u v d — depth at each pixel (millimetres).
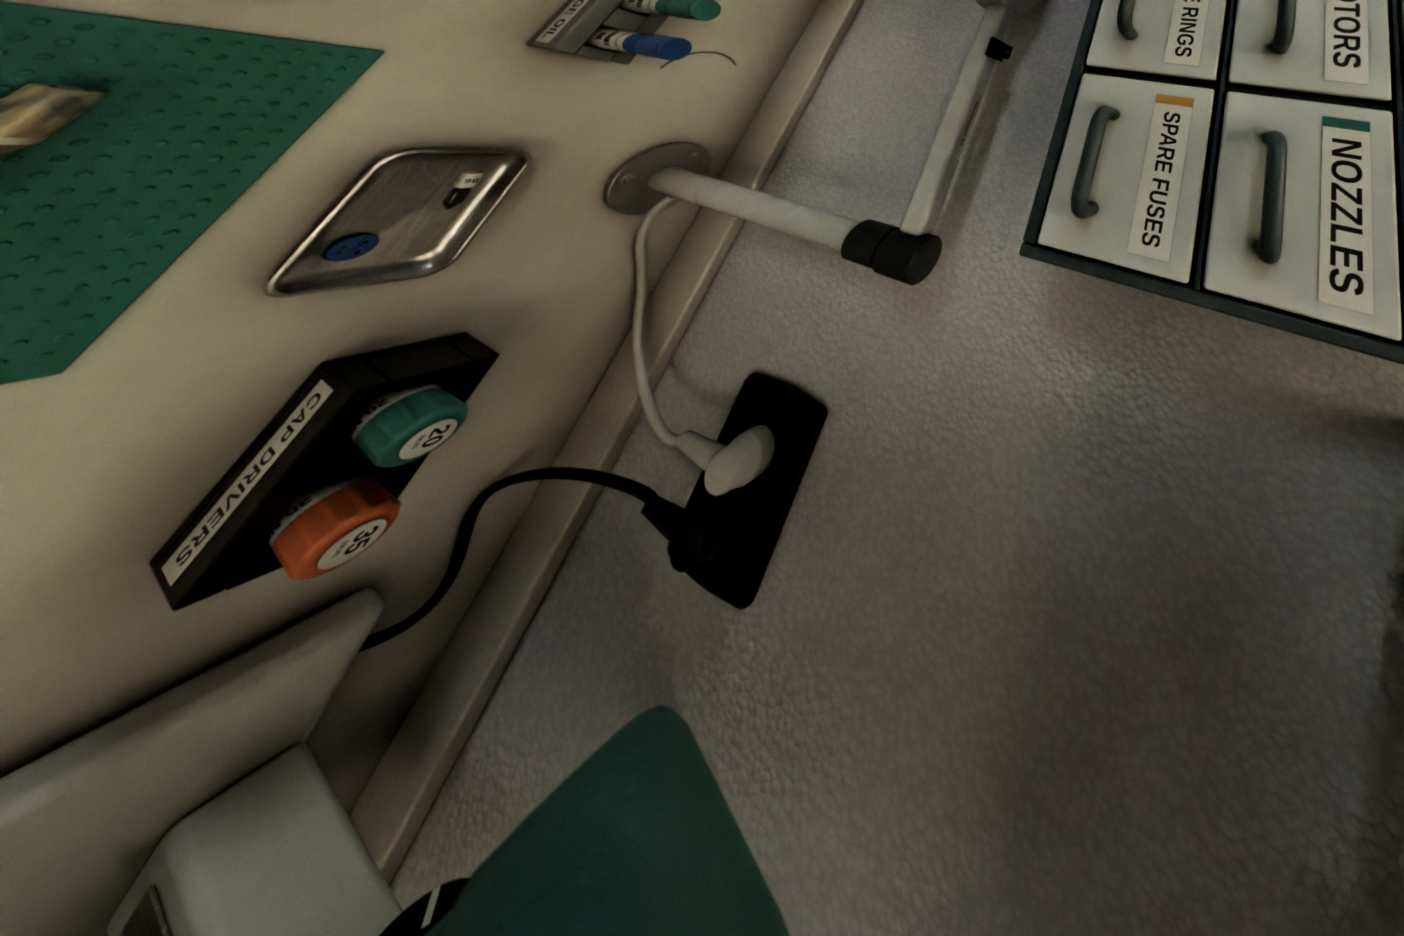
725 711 284
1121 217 230
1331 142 221
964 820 239
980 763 247
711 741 279
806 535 317
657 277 429
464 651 324
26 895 199
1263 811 217
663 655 305
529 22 333
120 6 211
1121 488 286
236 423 248
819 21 544
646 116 407
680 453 365
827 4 555
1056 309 344
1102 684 249
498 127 325
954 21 509
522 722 308
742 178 461
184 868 216
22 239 198
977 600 278
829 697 275
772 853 251
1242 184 223
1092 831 227
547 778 291
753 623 301
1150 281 216
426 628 319
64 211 204
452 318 315
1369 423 271
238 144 239
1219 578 257
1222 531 265
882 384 350
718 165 470
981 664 265
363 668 296
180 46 223
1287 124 231
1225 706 235
